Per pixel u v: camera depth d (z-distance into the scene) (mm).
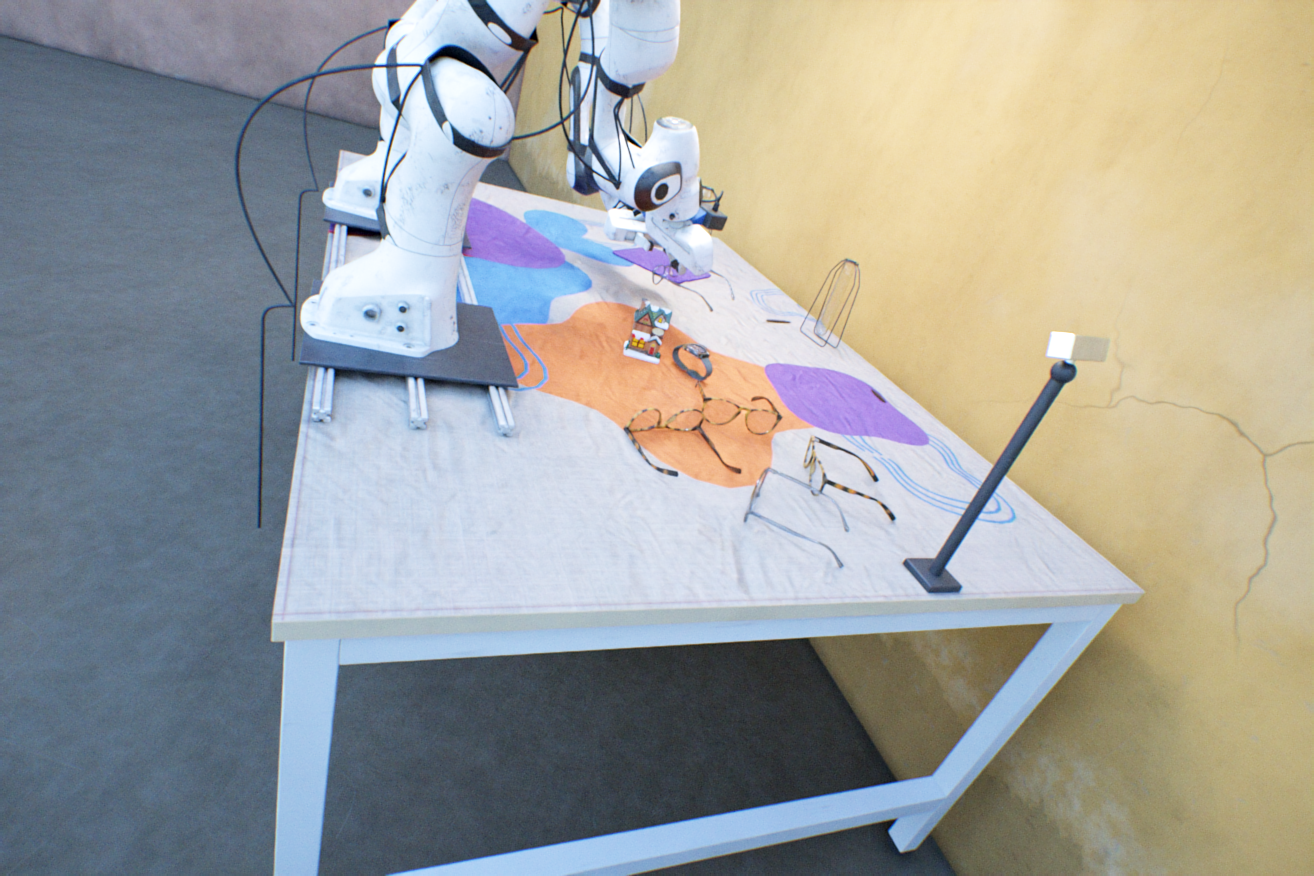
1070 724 1290
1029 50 1477
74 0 5016
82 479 1705
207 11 5280
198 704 1319
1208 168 1150
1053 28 1429
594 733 1525
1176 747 1129
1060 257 1378
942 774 1392
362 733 1367
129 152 3744
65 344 2143
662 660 1767
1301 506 1007
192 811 1163
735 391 1328
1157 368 1198
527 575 730
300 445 801
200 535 1666
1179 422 1161
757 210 2428
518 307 1362
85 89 4487
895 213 1807
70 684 1280
